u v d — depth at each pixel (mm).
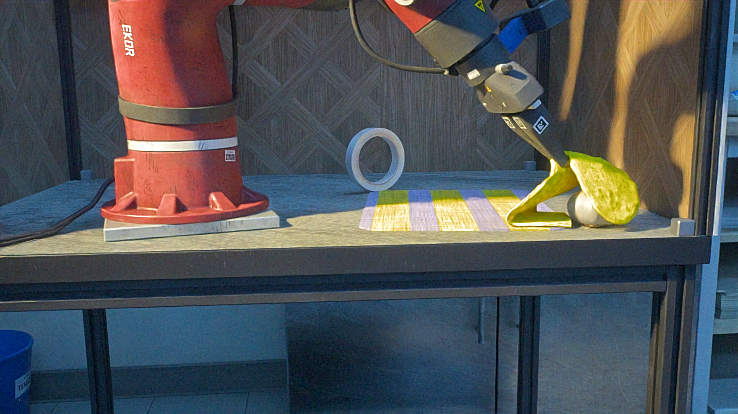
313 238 775
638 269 772
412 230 807
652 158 896
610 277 780
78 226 859
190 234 798
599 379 1548
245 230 819
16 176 1066
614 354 1541
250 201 873
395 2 726
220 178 837
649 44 897
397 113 1319
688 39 801
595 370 1543
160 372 2203
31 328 2152
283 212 935
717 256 1556
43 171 1167
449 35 725
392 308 1473
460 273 760
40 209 983
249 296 750
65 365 2183
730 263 1862
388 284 765
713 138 741
